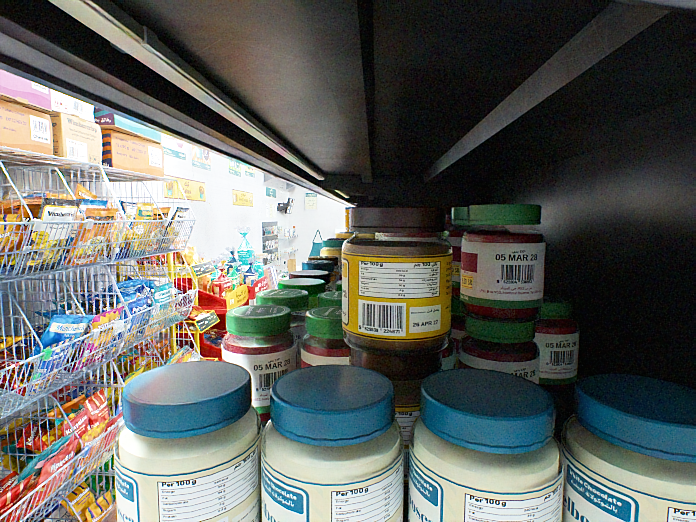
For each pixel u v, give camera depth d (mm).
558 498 204
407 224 273
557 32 242
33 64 203
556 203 651
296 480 202
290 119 459
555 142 595
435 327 281
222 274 3022
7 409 1873
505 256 352
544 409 204
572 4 210
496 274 355
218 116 418
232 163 4774
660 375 411
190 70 282
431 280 276
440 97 373
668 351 401
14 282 1903
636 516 195
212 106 351
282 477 206
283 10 217
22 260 1332
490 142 482
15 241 1336
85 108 1840
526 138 565
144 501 208
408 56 278
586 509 213
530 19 226
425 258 272
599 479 206
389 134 540
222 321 3405
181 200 3535
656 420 193
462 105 400
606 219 510
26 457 1619
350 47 213
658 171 417
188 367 259
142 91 261
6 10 178
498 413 200
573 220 595
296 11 218
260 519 245
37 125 1533
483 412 201
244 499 227
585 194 562
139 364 2396
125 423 222
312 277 665
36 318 2029
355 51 218
